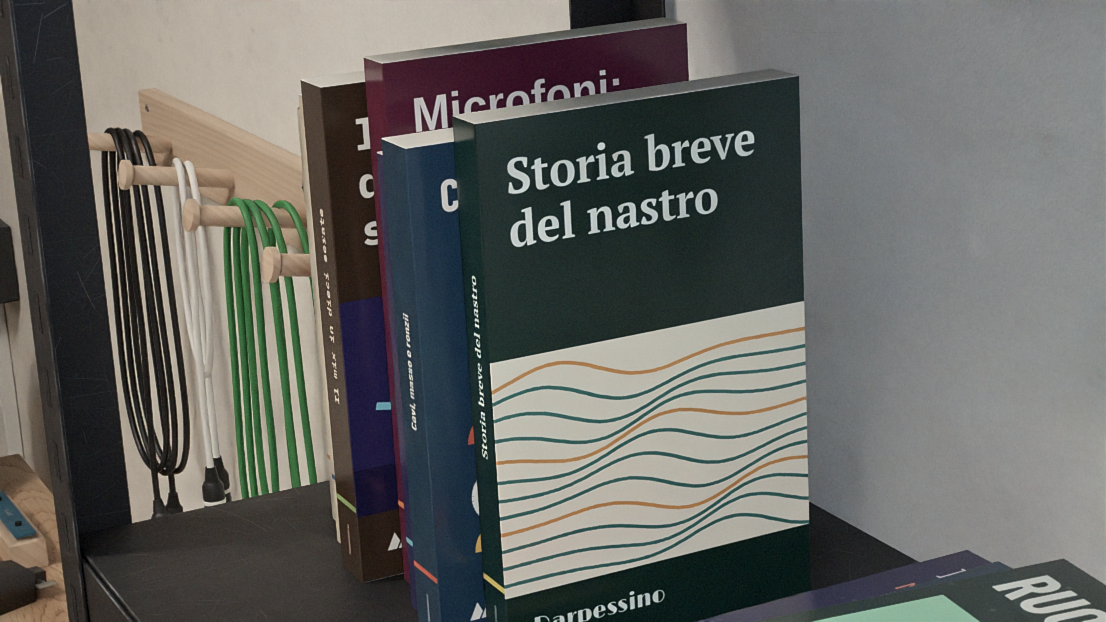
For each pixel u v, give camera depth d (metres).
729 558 0.943
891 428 1.014
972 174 0.924
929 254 0.963
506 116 0.851
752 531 0.946
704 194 0.896
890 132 0.974
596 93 0.968
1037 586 0.849
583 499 0.903
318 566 1.027
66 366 1.065
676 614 0.937
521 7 1.299
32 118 1.030
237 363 1.727
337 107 0.945
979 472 0.957
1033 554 0.931
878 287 1.004
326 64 1.623
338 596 0.991
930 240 0.960
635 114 0.872
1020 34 0.879
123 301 2.044
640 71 0.976
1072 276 0.876
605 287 0.884
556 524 0.900
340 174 0.953
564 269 0.874
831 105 1.013
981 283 0.932
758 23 1.059
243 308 1.706
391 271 0.925
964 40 0.913
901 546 1.024
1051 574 0.859
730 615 0.891
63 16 1.026
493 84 0.944
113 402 1.081
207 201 1.968
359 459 0.989
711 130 0.890
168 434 1.993
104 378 1.076
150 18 2.035
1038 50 0.870
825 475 1.075
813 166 1.037
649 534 0.922
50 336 1.022
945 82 0.930
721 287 0.910
